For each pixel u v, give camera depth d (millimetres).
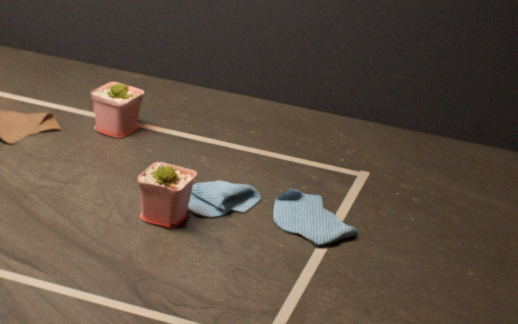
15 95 2230
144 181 1775
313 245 1791
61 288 1614
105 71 2388
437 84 2183
